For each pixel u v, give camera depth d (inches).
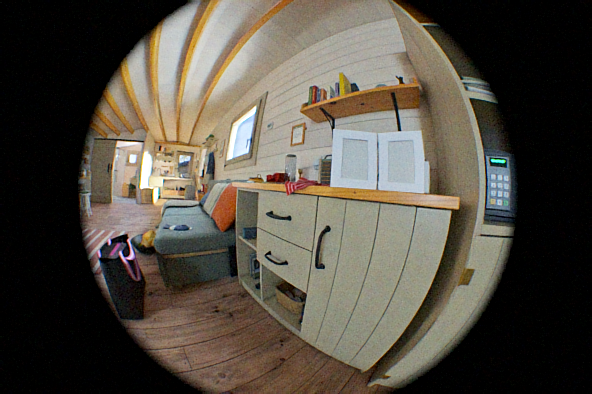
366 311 11.28
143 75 26.19
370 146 17.09
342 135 17.93
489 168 4.51
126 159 103.39
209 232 33.47
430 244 8.24
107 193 54.56
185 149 188.79
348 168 18.15
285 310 24.69
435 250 7.78
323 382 7.88
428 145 18.27
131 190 114.59
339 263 14.50
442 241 7.43
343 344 11.97
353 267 13.31
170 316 14.17
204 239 30.59
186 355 7.30
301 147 40.59
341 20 22.64
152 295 16.38
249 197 37.27
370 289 11.58
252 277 36.32
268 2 16.24
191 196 189.87
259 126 57.03
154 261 29.80
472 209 5.28
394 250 10.61
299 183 18.04
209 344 12.43
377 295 10.91
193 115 102.98
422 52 7.73
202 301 23.78
